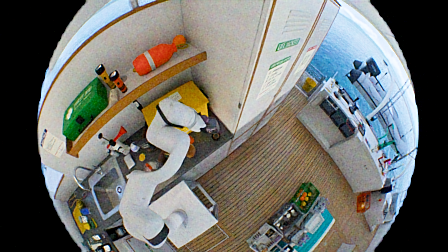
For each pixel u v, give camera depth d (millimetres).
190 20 485
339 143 1662
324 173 1814
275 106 1364
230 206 1568
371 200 1397
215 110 987
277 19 269
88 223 487
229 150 1487
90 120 371
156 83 515
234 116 774
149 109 747
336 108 1446
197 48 618
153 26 451
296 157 1910
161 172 289
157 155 888
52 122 223
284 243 1161
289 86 1078
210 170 1753
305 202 1598
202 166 1167
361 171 1354
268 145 1963
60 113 275
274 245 1173
